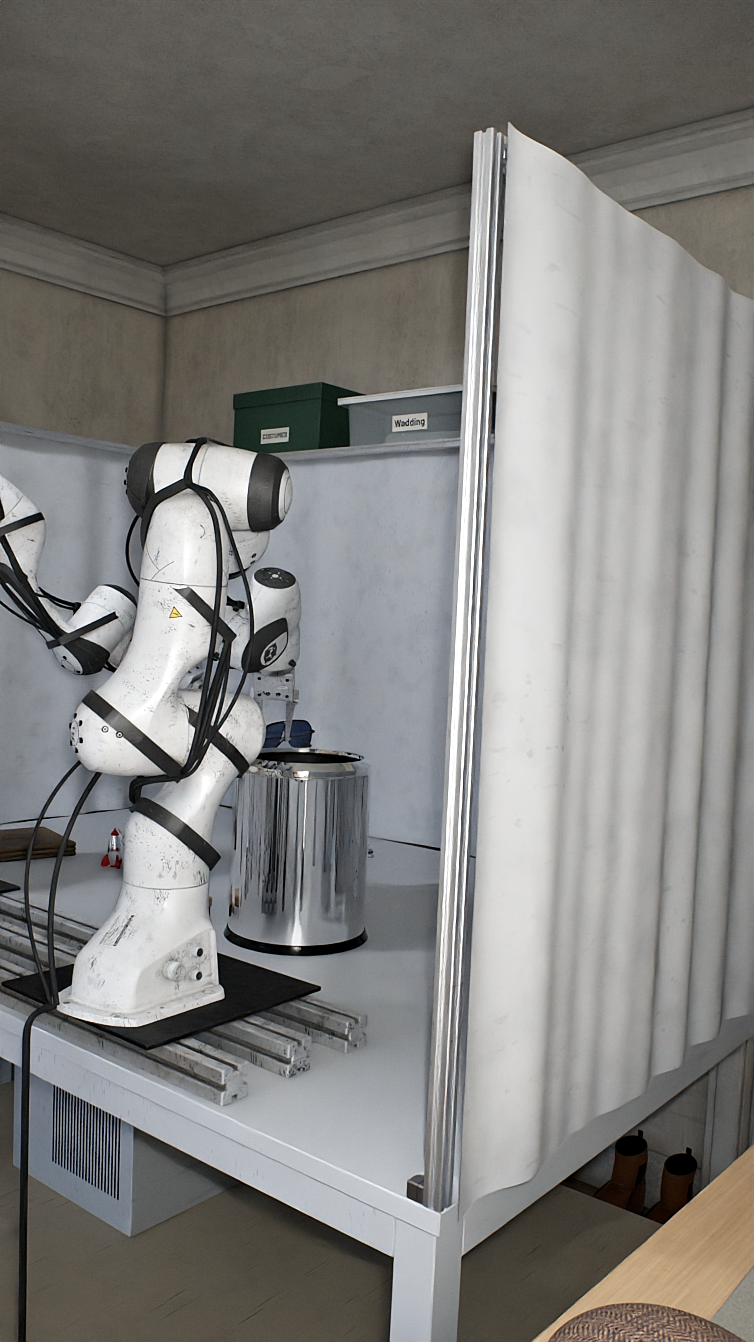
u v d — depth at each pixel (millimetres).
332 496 2788
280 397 3051
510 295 941
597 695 1120
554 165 974
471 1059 967
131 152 2771
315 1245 2031
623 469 1128
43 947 1565
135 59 2291
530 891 1016
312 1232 2075
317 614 2816
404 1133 1129
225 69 2322
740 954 1513
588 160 2659
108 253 3534
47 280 3479
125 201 3112
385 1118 1161
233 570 1597
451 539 2561
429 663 2604
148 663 1331
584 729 1097
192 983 1366
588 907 1136
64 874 2168
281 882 1715
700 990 1407
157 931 1335
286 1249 2014
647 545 1175
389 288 3198
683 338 1218
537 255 965
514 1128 1025
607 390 1092
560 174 982
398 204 3033
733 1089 2513
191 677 2051
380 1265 1976
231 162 2812
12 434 2601
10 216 3258
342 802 1732
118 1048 1281
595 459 1080
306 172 2857
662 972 1299
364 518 2722
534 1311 1856
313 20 2112
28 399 3471
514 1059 1019
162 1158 2076
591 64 2231
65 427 3583
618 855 1178
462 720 954
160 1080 1230
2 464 2583
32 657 2692
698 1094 2590
